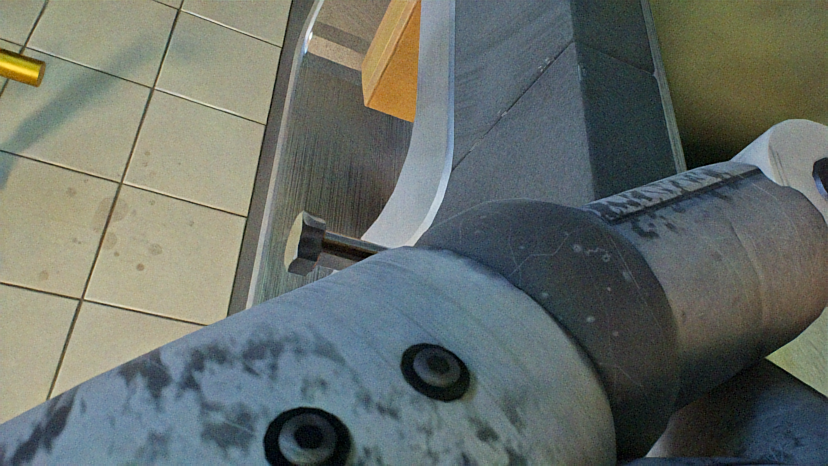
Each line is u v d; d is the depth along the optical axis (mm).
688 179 64
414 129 330
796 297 59
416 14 576
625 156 198
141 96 850
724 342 54
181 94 878
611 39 226
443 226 53
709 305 53
